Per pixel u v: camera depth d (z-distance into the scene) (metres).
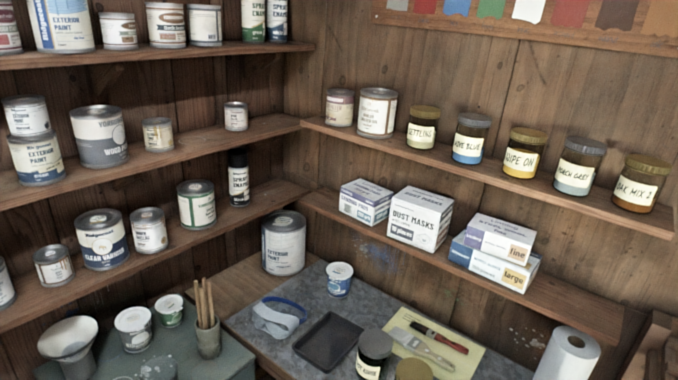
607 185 0.895
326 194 1.406
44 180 0.799
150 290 1.269
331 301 1.364
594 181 0.910
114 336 1.153
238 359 1.114
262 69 1.244
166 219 1.230
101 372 1.038
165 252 1.072
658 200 0.841
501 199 1.065
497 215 1.086
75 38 0.768
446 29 1.010
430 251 1.108
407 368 0.973
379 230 1.202
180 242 1.121
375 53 1.170
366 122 1.108
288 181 1.557
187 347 1.139
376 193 1.231
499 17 0.923
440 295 1.292
